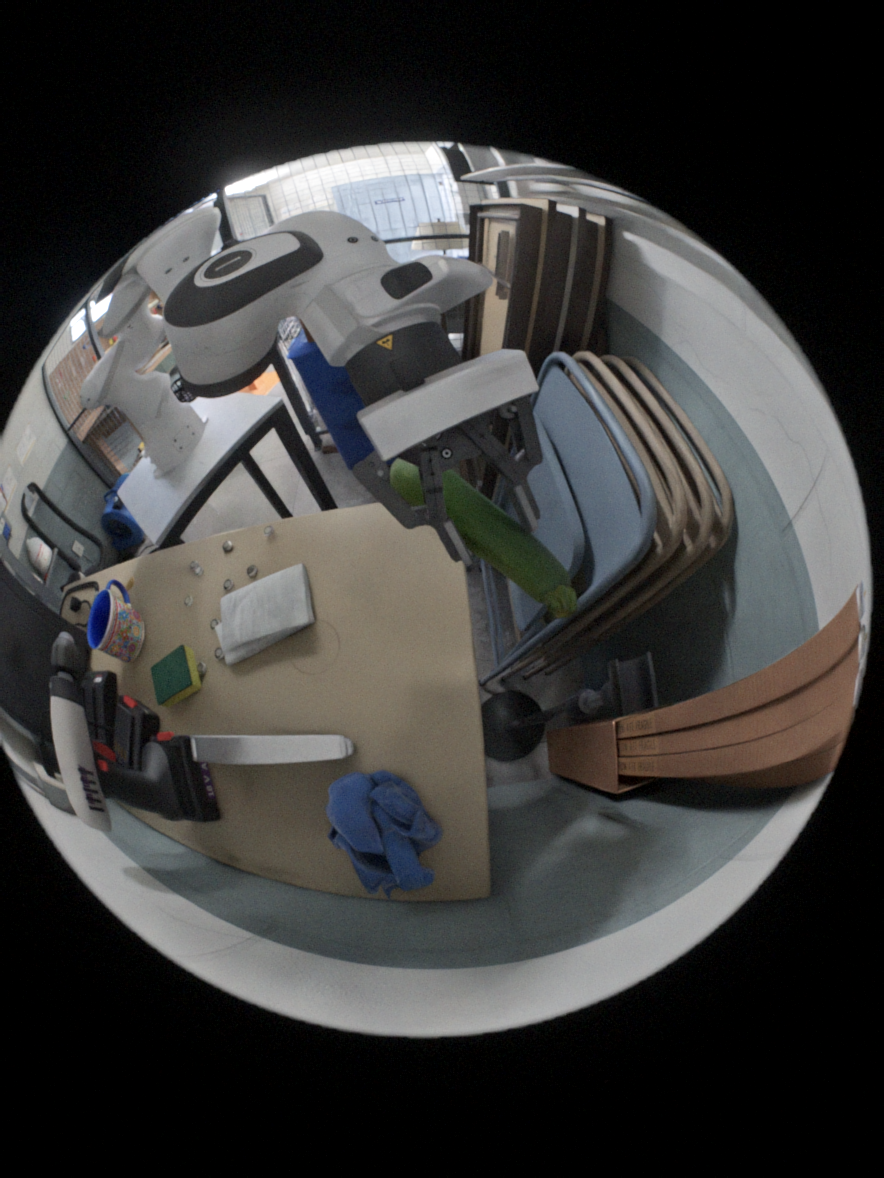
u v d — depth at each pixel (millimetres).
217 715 353
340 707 345
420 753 318
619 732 547
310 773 319
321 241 121
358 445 1403
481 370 143
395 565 401
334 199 995
